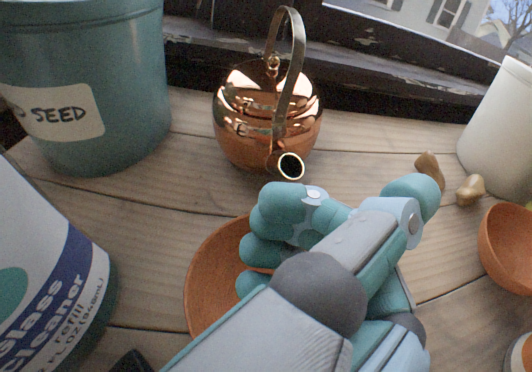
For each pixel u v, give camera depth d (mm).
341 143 311
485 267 173
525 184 302
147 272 76
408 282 167
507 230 237
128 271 66
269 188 76
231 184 183
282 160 197
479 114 366
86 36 65
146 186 125
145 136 143
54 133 58
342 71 363
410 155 346
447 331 129
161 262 88
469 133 377
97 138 90
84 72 71
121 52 98
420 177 81
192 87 311
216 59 274
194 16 303
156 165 148
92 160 88
